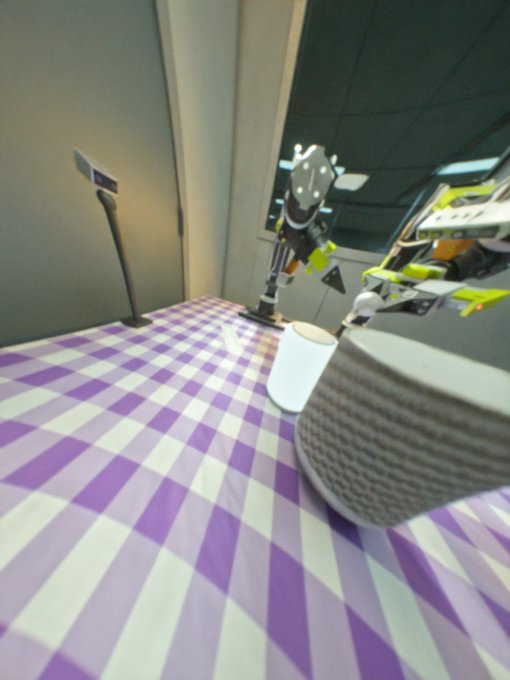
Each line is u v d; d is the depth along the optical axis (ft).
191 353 1.426
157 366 1.200
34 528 0.584
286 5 2.998
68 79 1.492
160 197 2.207
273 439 0.930
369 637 0.571
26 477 0.663
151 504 0.631
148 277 2.323
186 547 0.576
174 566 0.550
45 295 1.544
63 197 1.509
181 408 0.958
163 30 1.994
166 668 0.471
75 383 0.969
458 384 0.425
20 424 0.786
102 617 0.497
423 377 0.415
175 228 2.537
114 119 1.716
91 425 0.805
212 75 2.810
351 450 0.547
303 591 0.577
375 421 0.478
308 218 0.924
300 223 0.948
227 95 3.189
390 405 0.445
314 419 0.683
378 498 0.550
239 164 3.705
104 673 0.464
